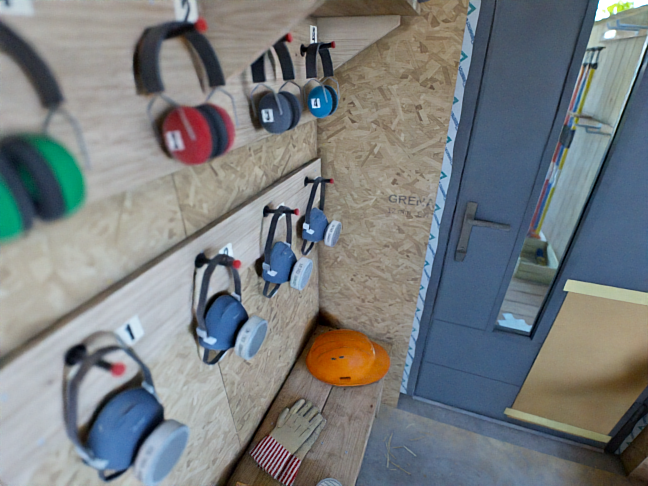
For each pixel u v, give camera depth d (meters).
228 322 0.622
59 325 0.382
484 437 1.454
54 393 0.379
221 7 0.476
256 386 0.979
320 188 1.042
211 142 0.441
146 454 0.415
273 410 1.085
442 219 1.157
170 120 0.413
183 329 0.623
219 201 0.659
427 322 1.395
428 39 0.836
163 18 0.429
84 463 0.417
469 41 0.883
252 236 0.760
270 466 0.905
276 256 0.815
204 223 0.627
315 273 1.316
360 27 0.837
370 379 1.183
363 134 1.016
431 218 1.066
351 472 0.915
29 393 0.351
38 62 0.261
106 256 0.443
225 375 0.799
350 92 0.970
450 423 1.518
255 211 0.753
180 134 0.414
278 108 0.613
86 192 0.299
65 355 0.384
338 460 0.945
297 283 0.816
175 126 0.411
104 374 0.444
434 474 1.319
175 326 0.566
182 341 0.626
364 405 1.105
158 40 0.366
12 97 0.291
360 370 1.171
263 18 0.463
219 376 0.773
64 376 0.388
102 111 0.378
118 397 0.443
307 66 0.776
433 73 0.869
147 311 0.500
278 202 0.852
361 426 1.038
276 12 0.453
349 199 1.141
